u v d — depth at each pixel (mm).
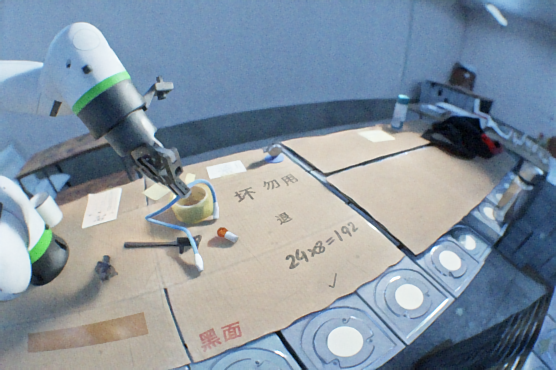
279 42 2316
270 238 462
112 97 233
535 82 2671
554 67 2076
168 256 408
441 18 3063
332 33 2509
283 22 2159
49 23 930
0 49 704
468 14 3201
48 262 303
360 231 480
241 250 434
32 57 1023
